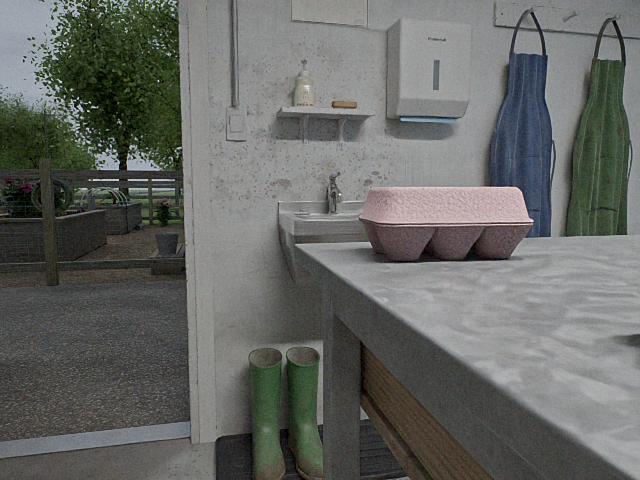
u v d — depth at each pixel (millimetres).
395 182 1832
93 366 2506
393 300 282
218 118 1656
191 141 1632
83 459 1648
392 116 1749
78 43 28899
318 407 1857
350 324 446
